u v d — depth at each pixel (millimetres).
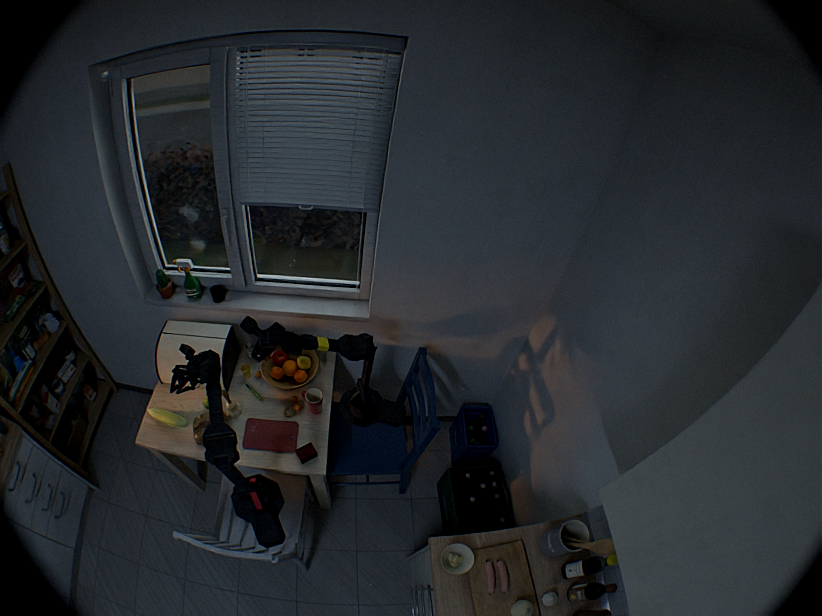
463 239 1297
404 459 1594
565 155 1067
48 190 813
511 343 1767
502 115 964
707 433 394
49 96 546
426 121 969
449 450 2140
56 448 1120
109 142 856
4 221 791
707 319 691
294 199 1201
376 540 1614
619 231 1075
